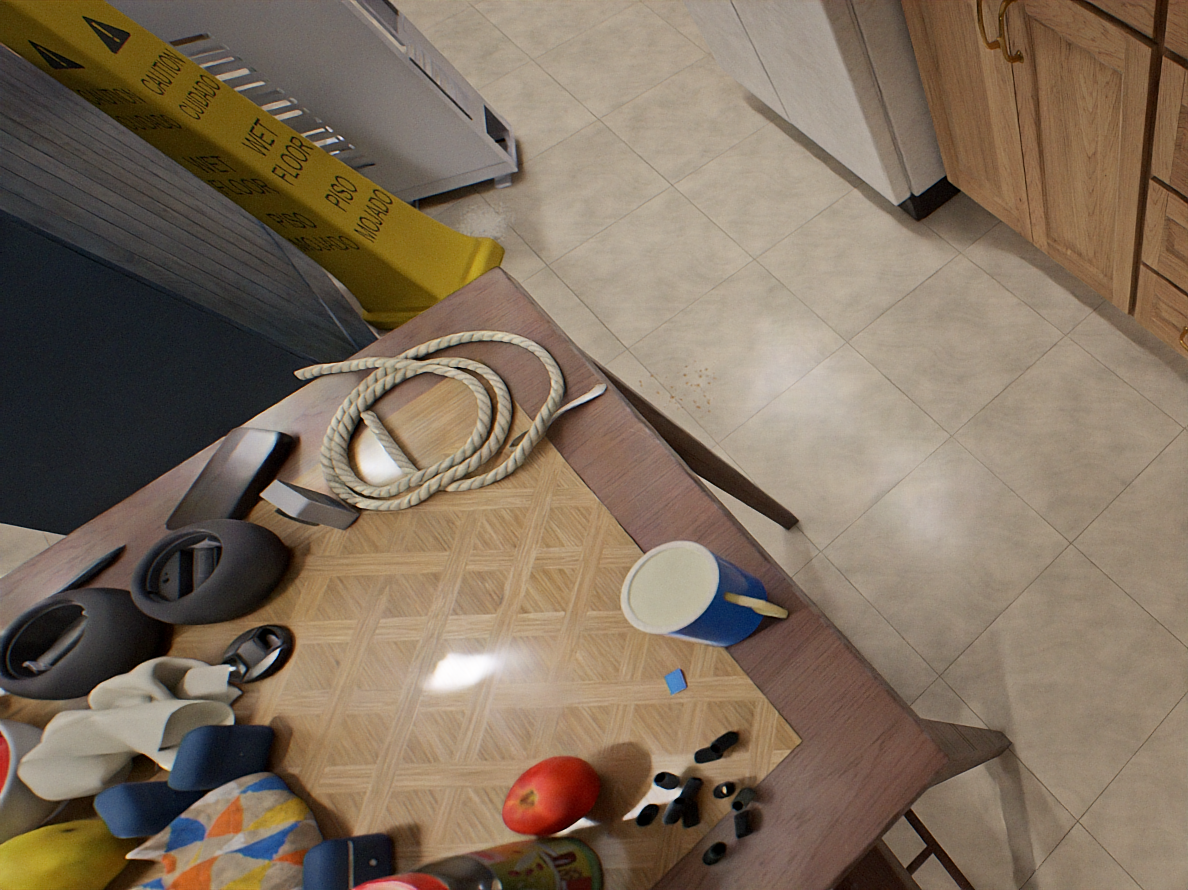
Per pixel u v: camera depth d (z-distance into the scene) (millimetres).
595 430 637
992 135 1320
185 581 552
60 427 1078
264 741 521
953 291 1634
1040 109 1157
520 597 574
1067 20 954
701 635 508
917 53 1297
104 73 1057
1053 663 1291
